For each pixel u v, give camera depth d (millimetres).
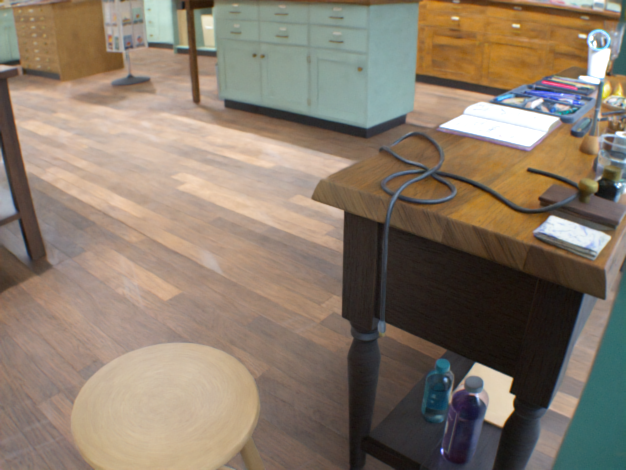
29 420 1322
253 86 3903
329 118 3552
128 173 2969
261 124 3794
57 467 1191
